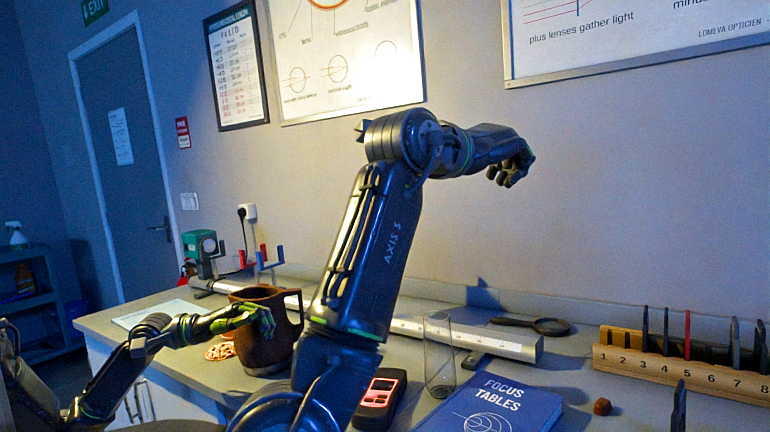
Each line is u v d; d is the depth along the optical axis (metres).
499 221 1.086
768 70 0.732
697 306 0.858
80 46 2.413
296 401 0.301
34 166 3.067
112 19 2.150
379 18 1.182
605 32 0.860
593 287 0.974
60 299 2.811
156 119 2.044
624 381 0.734
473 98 1.066
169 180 2.102
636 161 0.875
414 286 1.259
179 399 0.999
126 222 2.532
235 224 1.823
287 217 1.600
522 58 0.969
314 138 1.435
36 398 0.705
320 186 1.461
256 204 1.704
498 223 1.088
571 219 0.976
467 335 0.886
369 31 1.211
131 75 2.146
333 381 0.318
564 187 0.972
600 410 0.648
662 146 0.843
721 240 0.814
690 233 0.842
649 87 0.838
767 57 0.729
